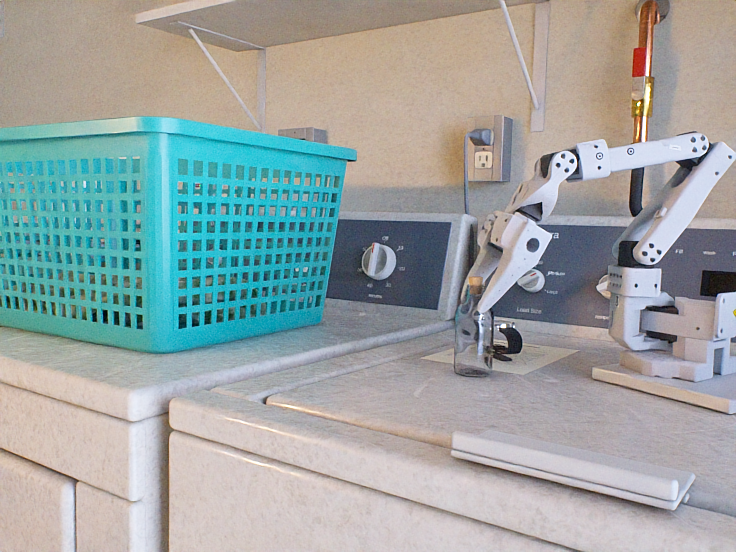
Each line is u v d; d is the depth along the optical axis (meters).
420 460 0.464
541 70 1.192
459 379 0.695
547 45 1.186
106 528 0.653
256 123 1.566
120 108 1.883
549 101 1.192
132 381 0.659
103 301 0.863
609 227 0.981
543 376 0.717
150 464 0.642
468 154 1.239
